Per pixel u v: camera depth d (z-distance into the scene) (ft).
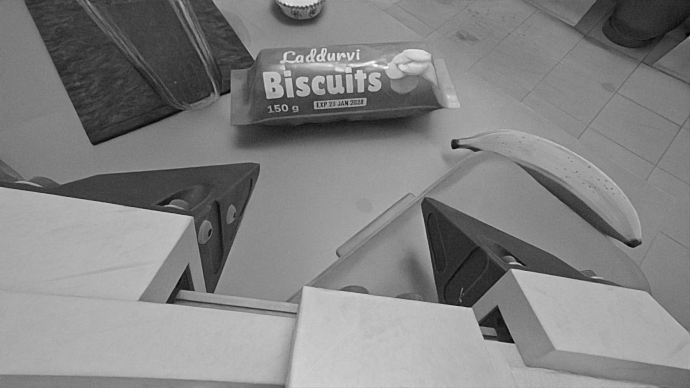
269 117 0.781
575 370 0.208
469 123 0.964
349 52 0.752
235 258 0.726
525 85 4.517
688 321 3.152
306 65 0.727
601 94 4.524
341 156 0.875
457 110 0.985
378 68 0.750
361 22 1.147
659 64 4.801
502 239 0.321
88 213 0.177
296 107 0.765
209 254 0.245
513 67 4.673
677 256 3.457
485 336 0.240
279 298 0.694
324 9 1.166
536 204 0.570
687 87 4.675
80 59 0.945
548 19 5.245
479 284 0.271
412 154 0.895
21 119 0.854
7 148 0.813
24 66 0.934
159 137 0.861
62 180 0.784
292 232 0.765
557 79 4.613
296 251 0.744
